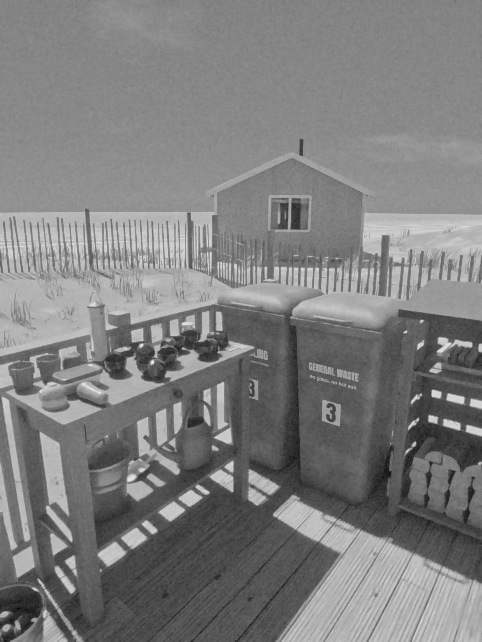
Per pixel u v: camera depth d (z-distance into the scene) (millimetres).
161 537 2015
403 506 2112
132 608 1643
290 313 2216
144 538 2008
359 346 1992
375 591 1724
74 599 1679
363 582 1766
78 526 1441
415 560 1878
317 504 2250
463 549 1939
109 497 1668
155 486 1909
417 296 2011
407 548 1950
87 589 1510
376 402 2047
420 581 1767
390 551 1931
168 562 1868
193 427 2021
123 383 1636
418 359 2177
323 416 2211
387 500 2281
